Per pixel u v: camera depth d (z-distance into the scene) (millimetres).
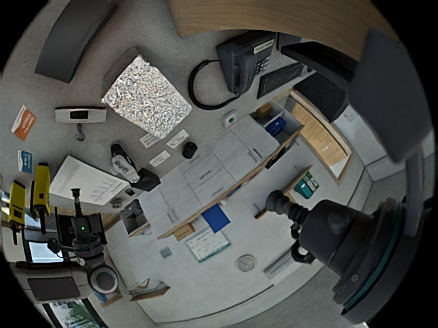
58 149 172
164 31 164
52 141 147
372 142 1081
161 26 151
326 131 2119
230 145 1691
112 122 258
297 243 65
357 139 1451
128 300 1262
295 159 1902
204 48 247
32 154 101
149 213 1574
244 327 860
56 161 181
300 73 564
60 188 224
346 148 1753
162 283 1548
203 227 1831
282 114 1838
